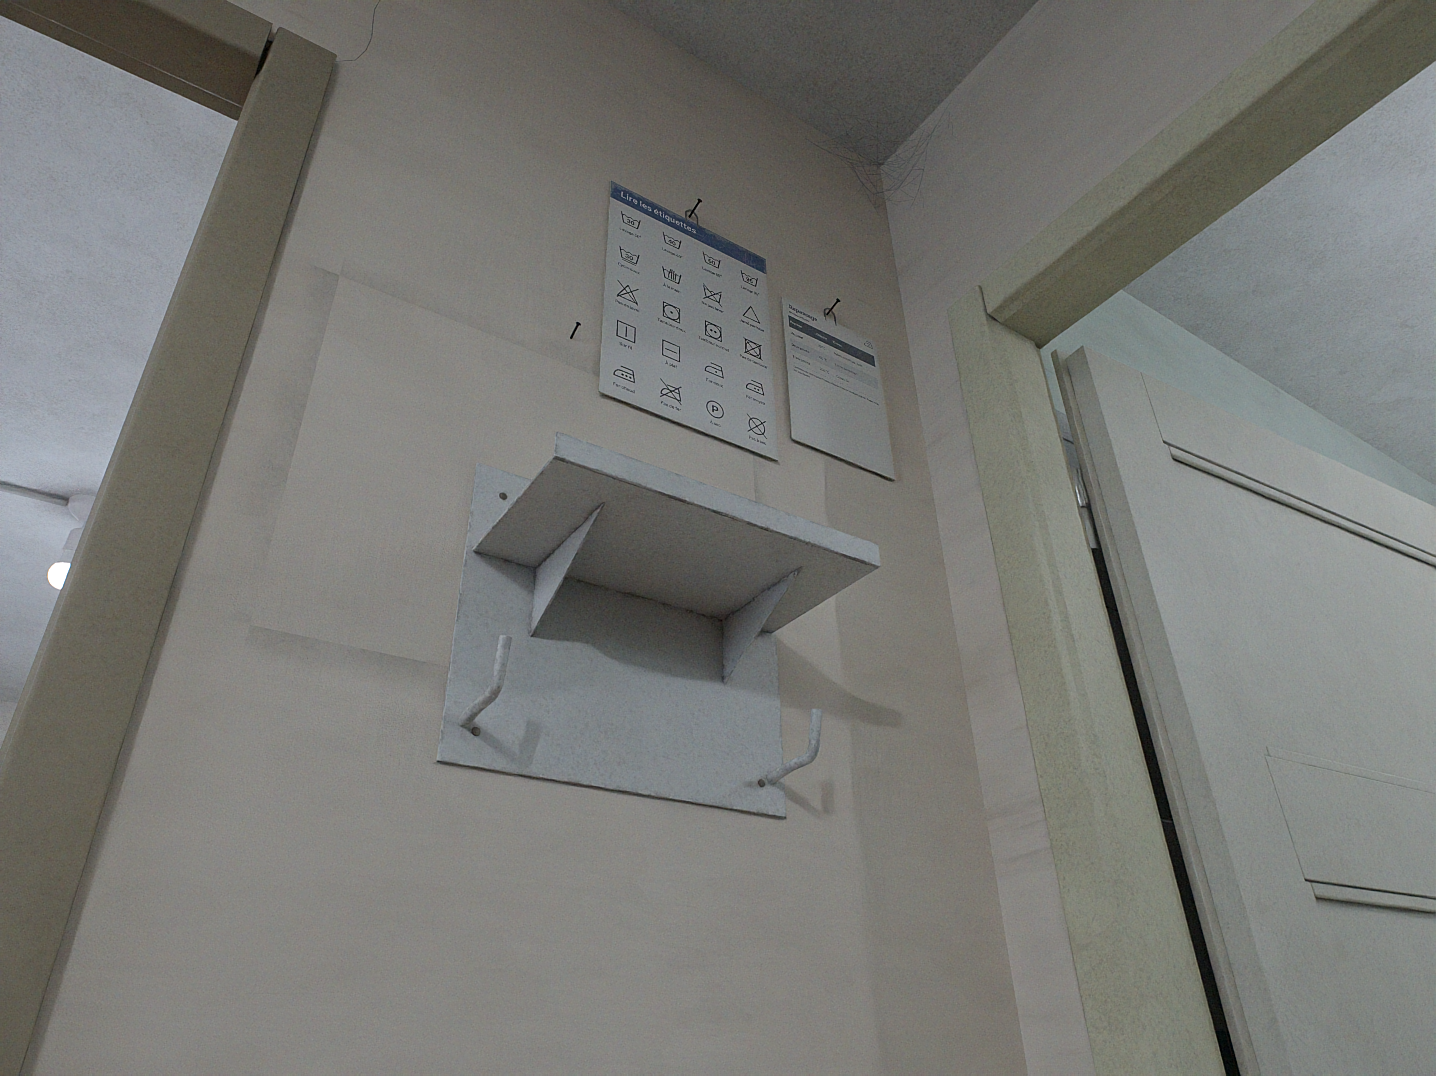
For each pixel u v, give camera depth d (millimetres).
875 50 1278
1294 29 876
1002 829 917
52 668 548
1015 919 877
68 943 505
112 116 1342
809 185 1296
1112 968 776
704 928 715
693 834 745
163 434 643
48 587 2516
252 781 588
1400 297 1690
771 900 758
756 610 812
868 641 956
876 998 772
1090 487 1102
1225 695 982
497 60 1040
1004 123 1214
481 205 926
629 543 738
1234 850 873
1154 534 1060
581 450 653
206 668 603
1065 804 855
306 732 619
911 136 1388
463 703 683
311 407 726
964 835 910
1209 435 1242
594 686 751
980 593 1026
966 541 1065
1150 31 1043
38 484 2111
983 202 1206
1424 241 1580
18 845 503
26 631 2738
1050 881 858
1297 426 1858
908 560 1051
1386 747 1118
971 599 1035
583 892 675
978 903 881
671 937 697
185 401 662
